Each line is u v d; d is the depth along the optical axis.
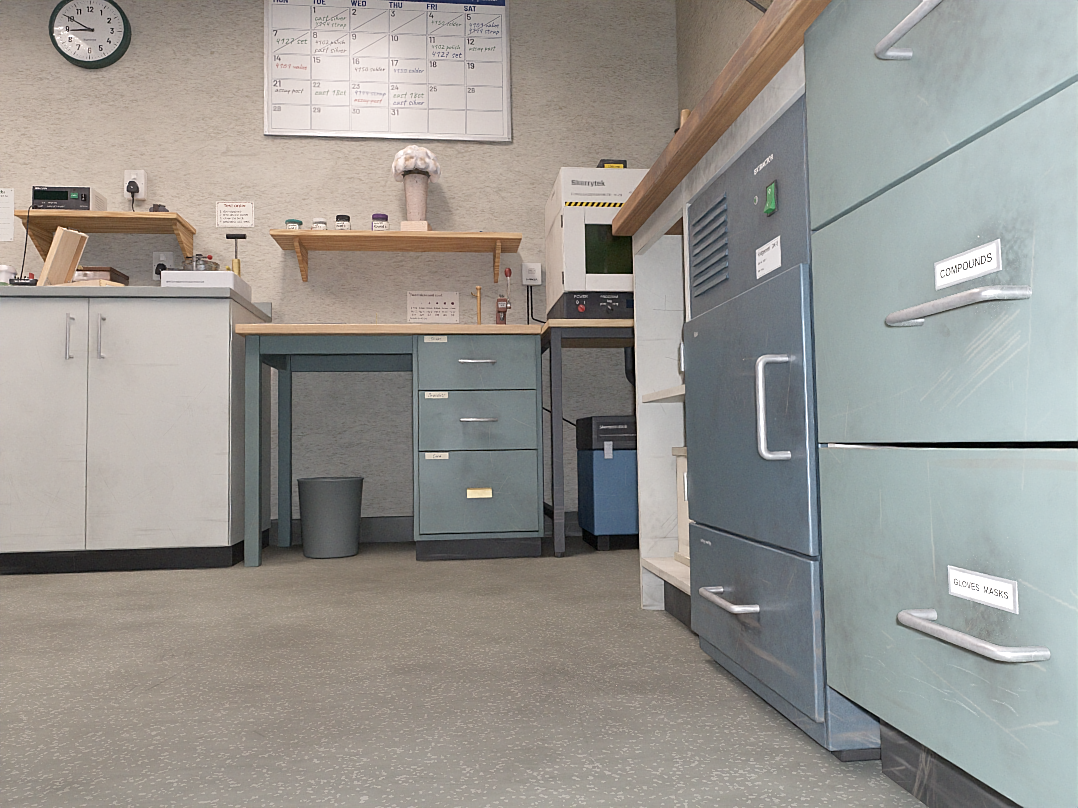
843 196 0.828
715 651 1.283
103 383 2.470
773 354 1.011
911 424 0.711
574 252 2.714
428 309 3.218
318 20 3.222
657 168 1.436
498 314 2.890
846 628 0.831
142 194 3.084
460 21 3.290
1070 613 0.532
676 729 1.035
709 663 1.340
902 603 0.728
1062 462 0.537
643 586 1.774
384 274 3.208
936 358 0.674
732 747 0.971
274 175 3.180
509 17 3.328
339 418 3.155
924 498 0.693
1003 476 0.594
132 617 1.786
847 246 0.821
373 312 3.194
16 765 0.951
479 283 3.250
